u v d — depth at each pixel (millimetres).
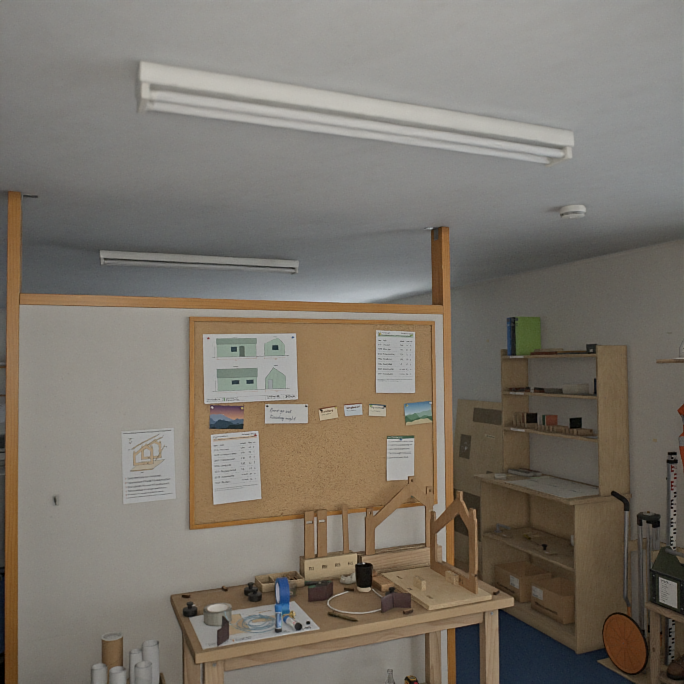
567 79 1562
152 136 1928
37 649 2479
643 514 3672
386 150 2079
